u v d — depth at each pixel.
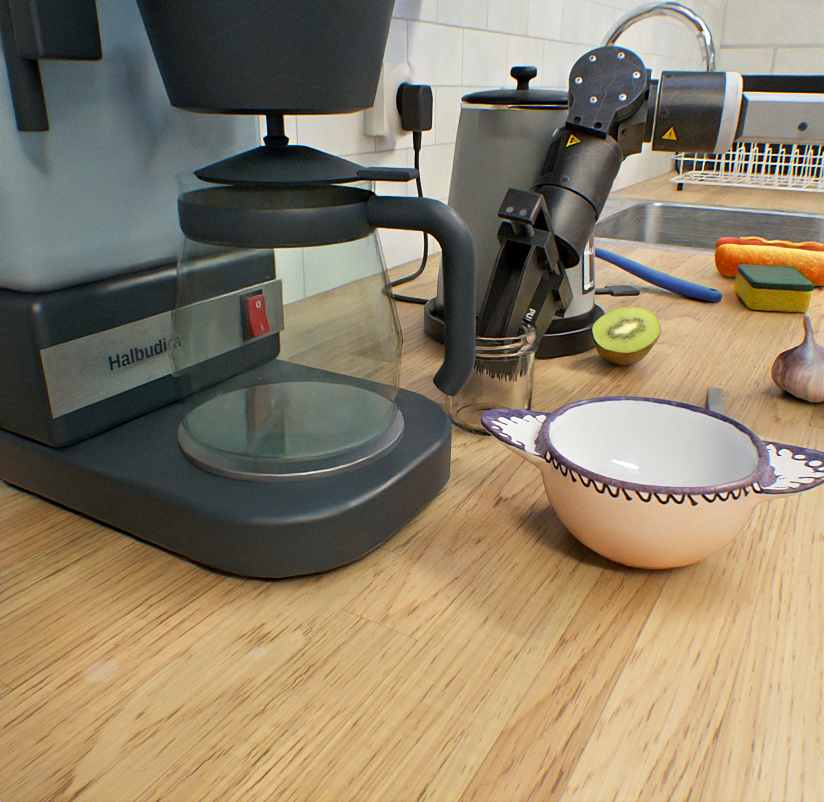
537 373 0.657
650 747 0.285
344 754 0.281
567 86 1.432
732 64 2.490
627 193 1.782
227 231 0.358
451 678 0.318
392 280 0.965
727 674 0.321
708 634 0.345
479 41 1.109
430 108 0.909
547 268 0.554
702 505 0.344
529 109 0.631
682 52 2.096
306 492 0.380
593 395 0.611
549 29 1.311
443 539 0.415
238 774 0.273
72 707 0.301
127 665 0.323
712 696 0.310
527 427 0.417
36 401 0.409
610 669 0.323
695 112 0.562
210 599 0.365
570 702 0.306
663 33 1.903
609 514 0.357
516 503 0.452
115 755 0.280
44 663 0.324
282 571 0.367
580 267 0.694
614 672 0.322
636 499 0.347
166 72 0.348
